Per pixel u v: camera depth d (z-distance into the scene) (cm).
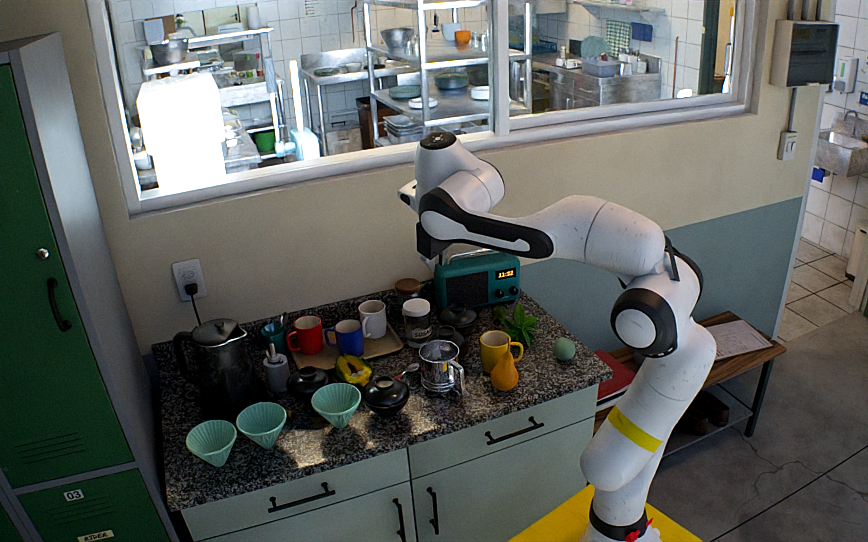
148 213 156.2
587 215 100.6
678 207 228.3
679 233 234.0
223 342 143.6
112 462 123.1
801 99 234.3
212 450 137.3
